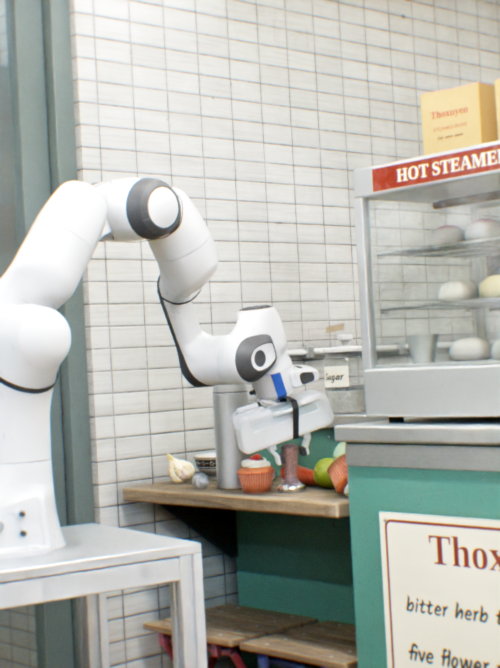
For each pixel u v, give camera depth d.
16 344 1.916
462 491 2.121
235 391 2.639
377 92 3.453
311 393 2.512
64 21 2.799
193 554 1.967
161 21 2.958
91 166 2.804
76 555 1.909
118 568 1.897
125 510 2.821
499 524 2.058
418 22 3.584
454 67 3.684
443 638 2.152
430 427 2.138
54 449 2.762
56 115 2.773
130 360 2.850
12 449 1.965
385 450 2.246
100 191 2.153
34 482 1.976
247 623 2.730
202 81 3.033
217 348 2.383
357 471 2.301
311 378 2.482
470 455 2.104
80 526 2.256
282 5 3.226
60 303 2.076
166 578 1.940
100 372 2.793
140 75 2.909
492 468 2.071
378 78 3.459
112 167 2.843
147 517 2.860
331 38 3.342
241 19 3.128
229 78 3.092
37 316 1.924
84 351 2.792
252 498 2.473
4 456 1.966
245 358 2.352
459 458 2.121
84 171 2.791
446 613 2.146
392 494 2.239
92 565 1.872
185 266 2.253
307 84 3.273
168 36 2.970
